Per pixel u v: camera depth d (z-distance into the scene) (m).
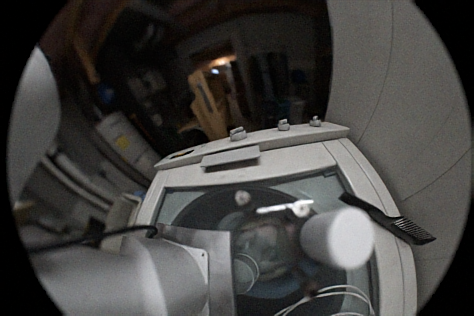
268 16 0.552
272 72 1.282
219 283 0.063
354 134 0.147
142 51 0.411
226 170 0.205
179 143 1.400
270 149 0.215
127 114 0.757
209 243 0.106
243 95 2.417
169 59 1.033
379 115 0.062
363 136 0.119
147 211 0.178
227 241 0.105
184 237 0.117
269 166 0.181
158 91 1.033
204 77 0.729
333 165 0.138
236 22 0.695
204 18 0.477
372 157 0.100
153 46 0.476
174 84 1.571
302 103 1.085
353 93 0.109
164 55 0.814
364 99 0.085
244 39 0.965
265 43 1.013
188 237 0.116
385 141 0.061
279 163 0.179
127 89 0.517
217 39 0.954
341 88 0.139
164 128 1.150
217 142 0.286
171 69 1.283
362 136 0.122
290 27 0.654
